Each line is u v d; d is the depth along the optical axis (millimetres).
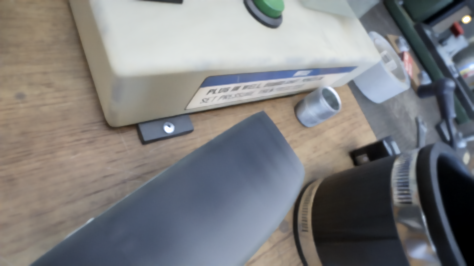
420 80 503
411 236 115
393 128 367
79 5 122
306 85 224
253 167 53
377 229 131
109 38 95
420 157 129
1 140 119
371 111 345
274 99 240
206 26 125
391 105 398
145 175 151
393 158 149
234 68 131
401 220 120
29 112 130
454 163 153
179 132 165
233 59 127
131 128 157
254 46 139
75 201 127
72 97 145
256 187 51
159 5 114
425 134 437
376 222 132
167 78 112
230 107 207
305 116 239
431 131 461
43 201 119
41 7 155
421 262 112
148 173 152
